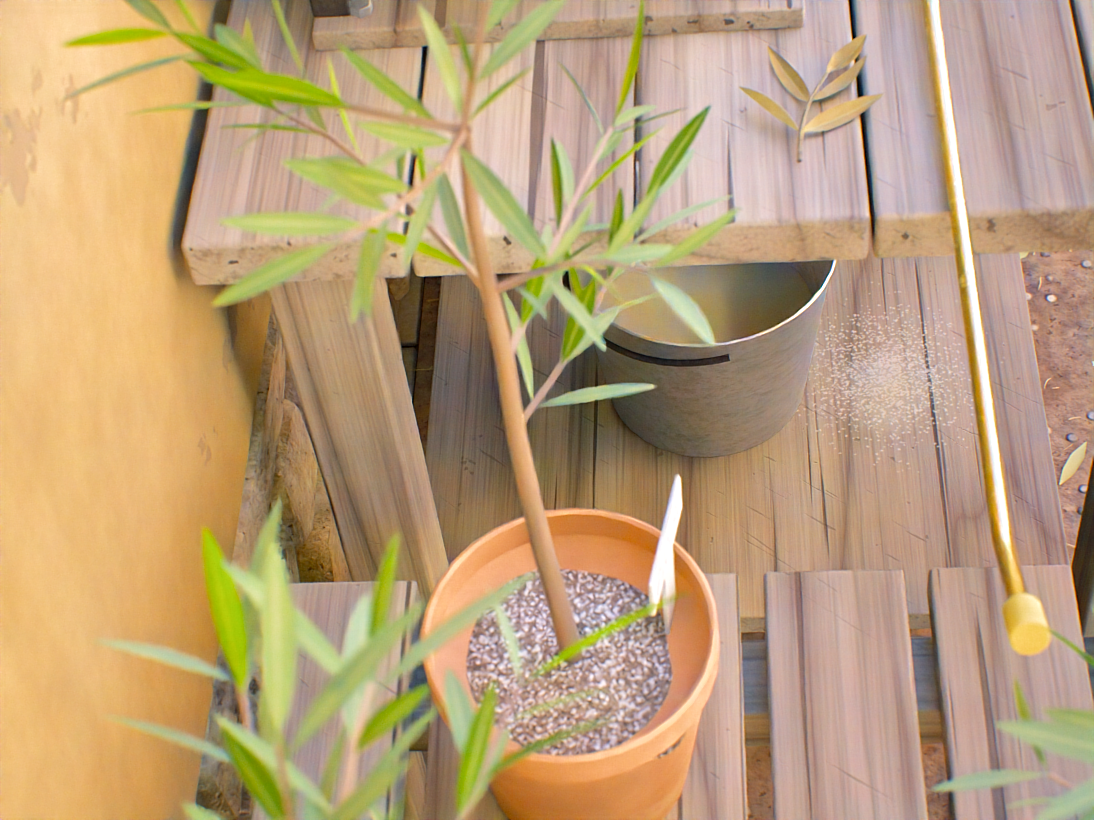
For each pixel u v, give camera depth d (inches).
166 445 44.33
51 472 36.55
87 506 38.56
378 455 51.94
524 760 38.97
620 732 40.24
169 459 44.53
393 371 50.85
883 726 44.75
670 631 41.77
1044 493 62.61
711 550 62.47
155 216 44.06
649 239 43.62
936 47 45.19
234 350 50.87
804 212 43.13
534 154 45.11
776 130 44.84
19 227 35.33
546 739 23.78
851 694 45.35
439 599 41.58
